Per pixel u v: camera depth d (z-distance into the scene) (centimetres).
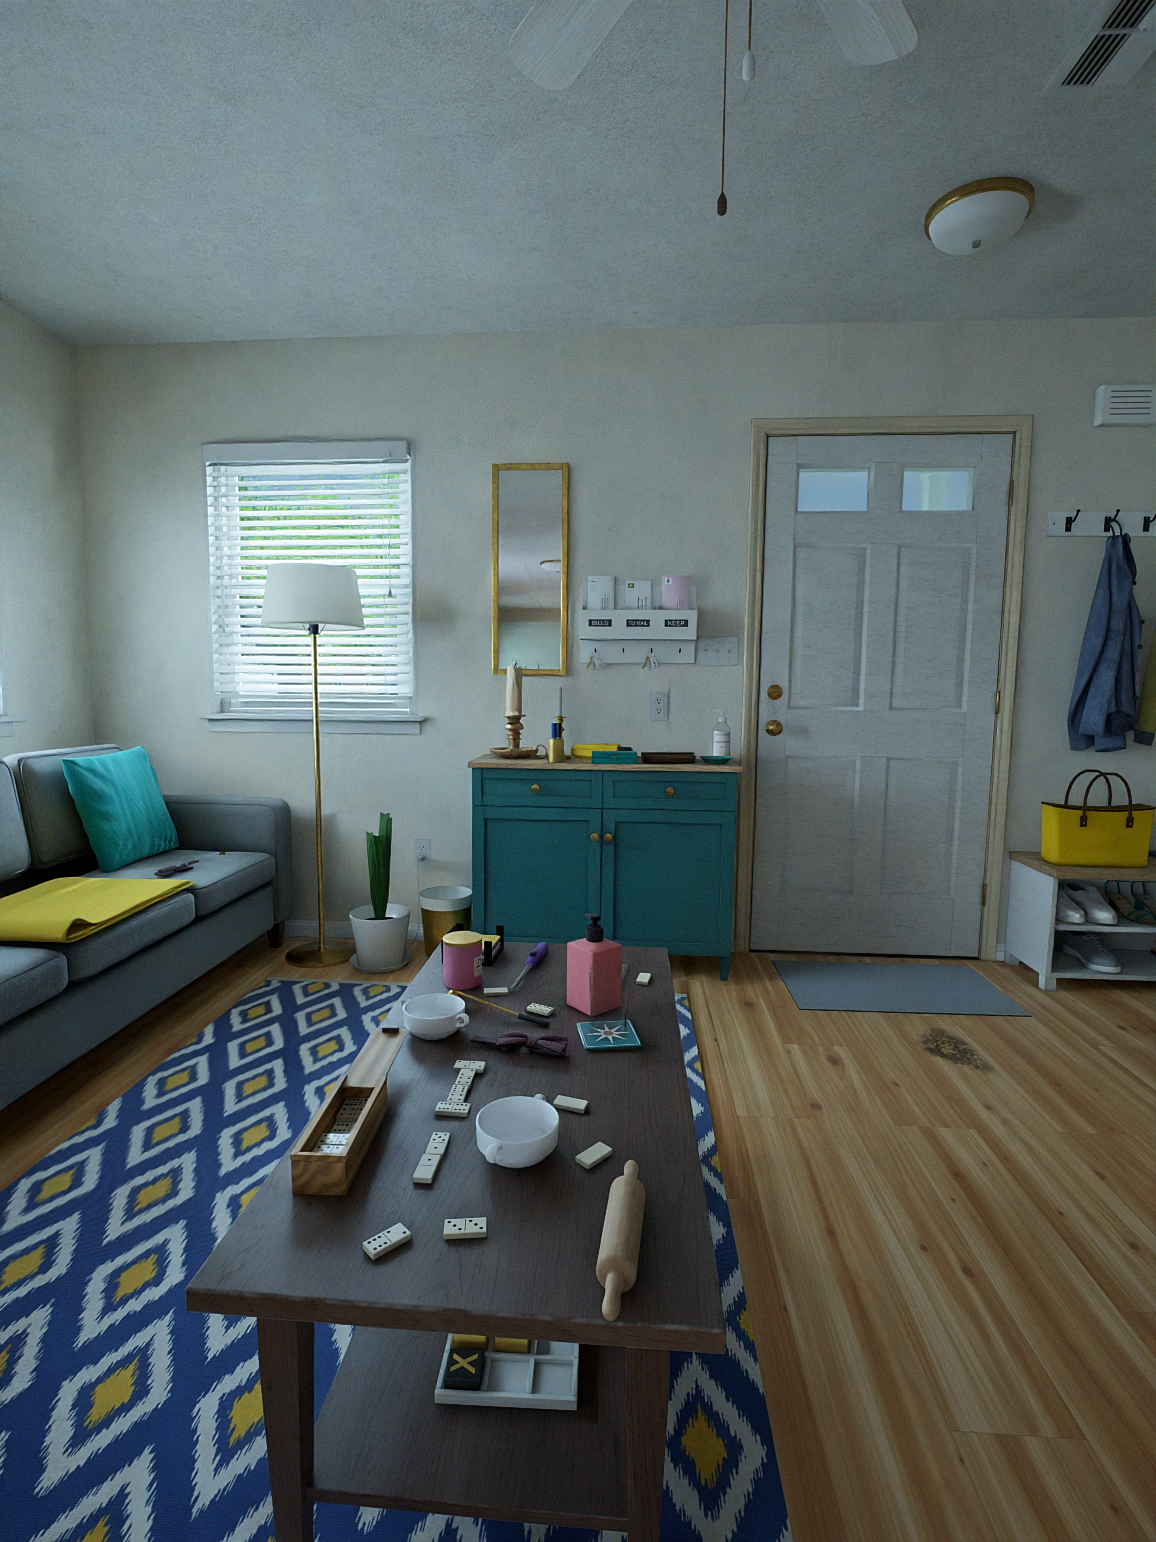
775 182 203.1
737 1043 228.5
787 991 268.5
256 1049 220.6
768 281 252.8
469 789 310.9
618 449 292.1
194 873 254.2
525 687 304.6
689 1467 102.2
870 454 284.9
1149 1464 102.9
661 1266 80.4
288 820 303.9
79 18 153.3
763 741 299.4
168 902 226.3
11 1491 97.7
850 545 289.4
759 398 286.0
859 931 304.3
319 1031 232.7
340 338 296.0
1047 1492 99.3
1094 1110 192.3
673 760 272.2
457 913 294.2
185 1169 165.1
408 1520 95.2
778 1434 107.4
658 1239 84.4
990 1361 119.4
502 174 201.1
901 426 282.2
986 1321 127.1
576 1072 121.4
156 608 313.5
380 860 284.5
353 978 276.9
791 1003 258.1
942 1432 107.7
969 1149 175.7
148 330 290.9
